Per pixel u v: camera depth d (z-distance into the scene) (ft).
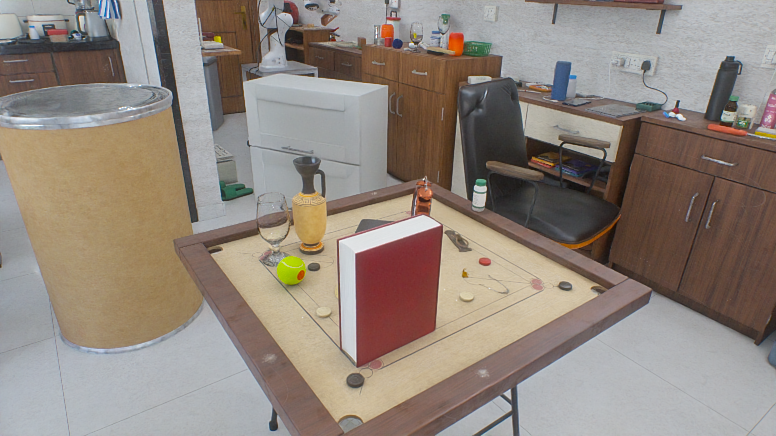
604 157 6.973
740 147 6.051
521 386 5.738
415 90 10.152
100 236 5.437
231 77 16.714
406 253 2.882
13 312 6.762
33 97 5.613
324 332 3.294
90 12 12.355
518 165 7.295
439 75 9.449
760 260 6.164
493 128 6.794
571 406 5.477
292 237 4.507
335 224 4.770
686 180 6.676
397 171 11.393
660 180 6.968
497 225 4.689
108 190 5.288
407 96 10.418
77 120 4.865
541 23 9.117
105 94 5.831
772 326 6.569
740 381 5.879
